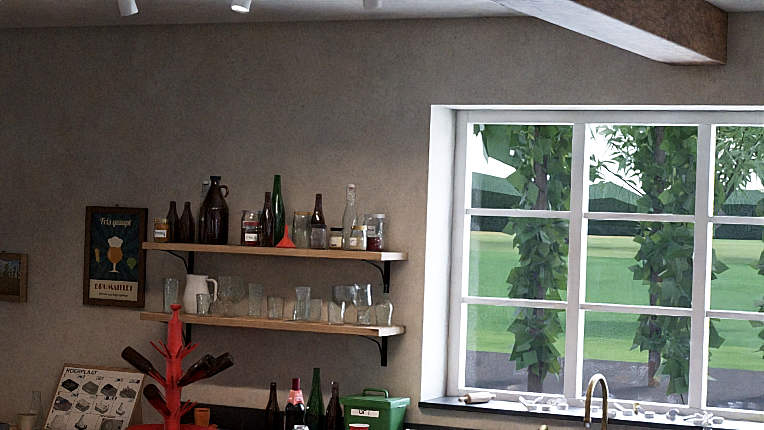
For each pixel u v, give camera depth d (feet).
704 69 20.188
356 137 22.235
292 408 20.556
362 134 22.196
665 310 21.277
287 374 22.647
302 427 20.328
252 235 22.086
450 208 22.470
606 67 20.729
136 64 23.782
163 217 23.550
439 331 22.263
